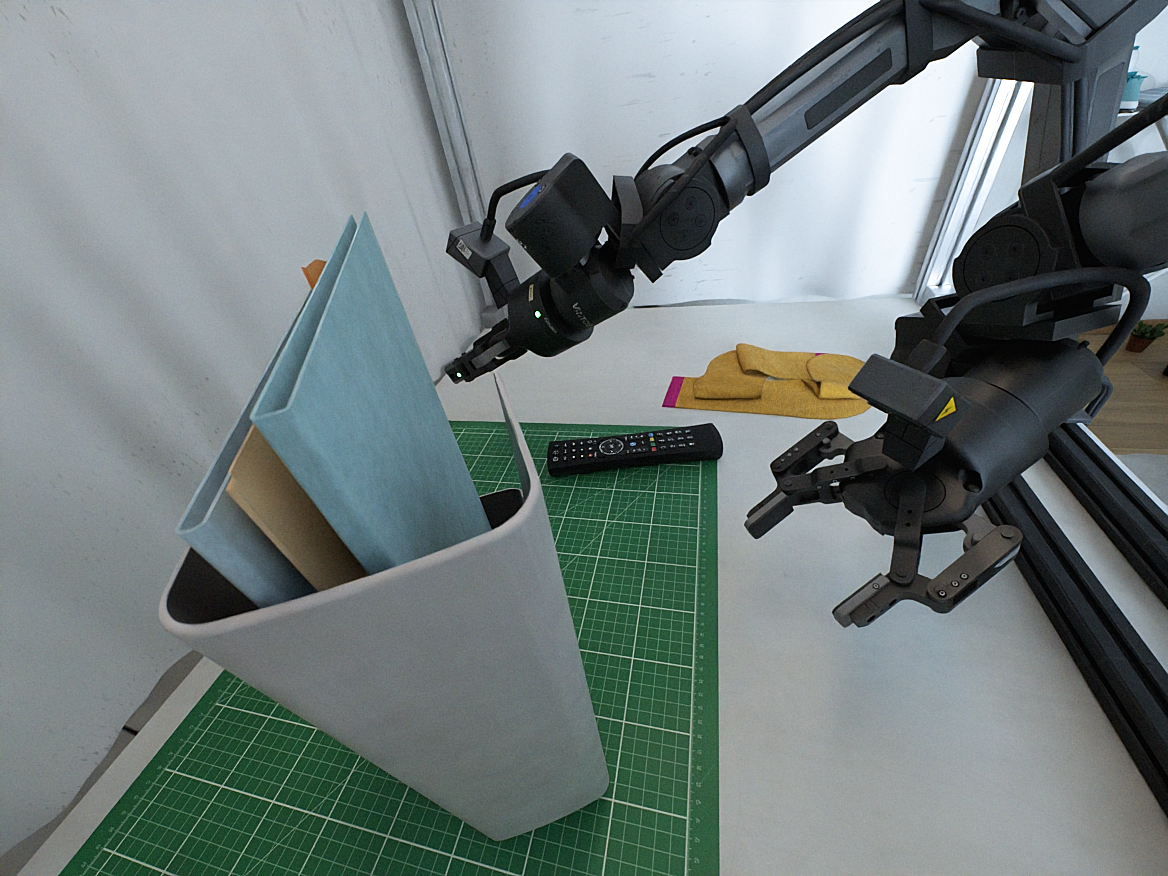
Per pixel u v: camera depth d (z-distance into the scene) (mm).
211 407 452
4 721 319
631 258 349
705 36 667
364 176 635
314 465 96
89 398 359
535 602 136
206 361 437
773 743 320
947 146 687
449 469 279
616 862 280
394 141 695
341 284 156
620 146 775
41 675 343
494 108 786
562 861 284
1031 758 294
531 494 121
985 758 297
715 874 270
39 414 332
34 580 339
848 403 601
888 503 288
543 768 221
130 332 390
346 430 115
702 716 336
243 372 484
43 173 326
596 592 430
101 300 371
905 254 791
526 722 181
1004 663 339
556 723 194
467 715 161
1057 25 296
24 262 316
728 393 635
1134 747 285
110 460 377
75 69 347
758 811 292
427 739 163
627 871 276
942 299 325
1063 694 319
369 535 112
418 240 742
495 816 245
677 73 696
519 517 115
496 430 661
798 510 477
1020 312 260
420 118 748
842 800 291
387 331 215
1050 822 270
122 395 372
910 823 278
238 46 459
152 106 390
